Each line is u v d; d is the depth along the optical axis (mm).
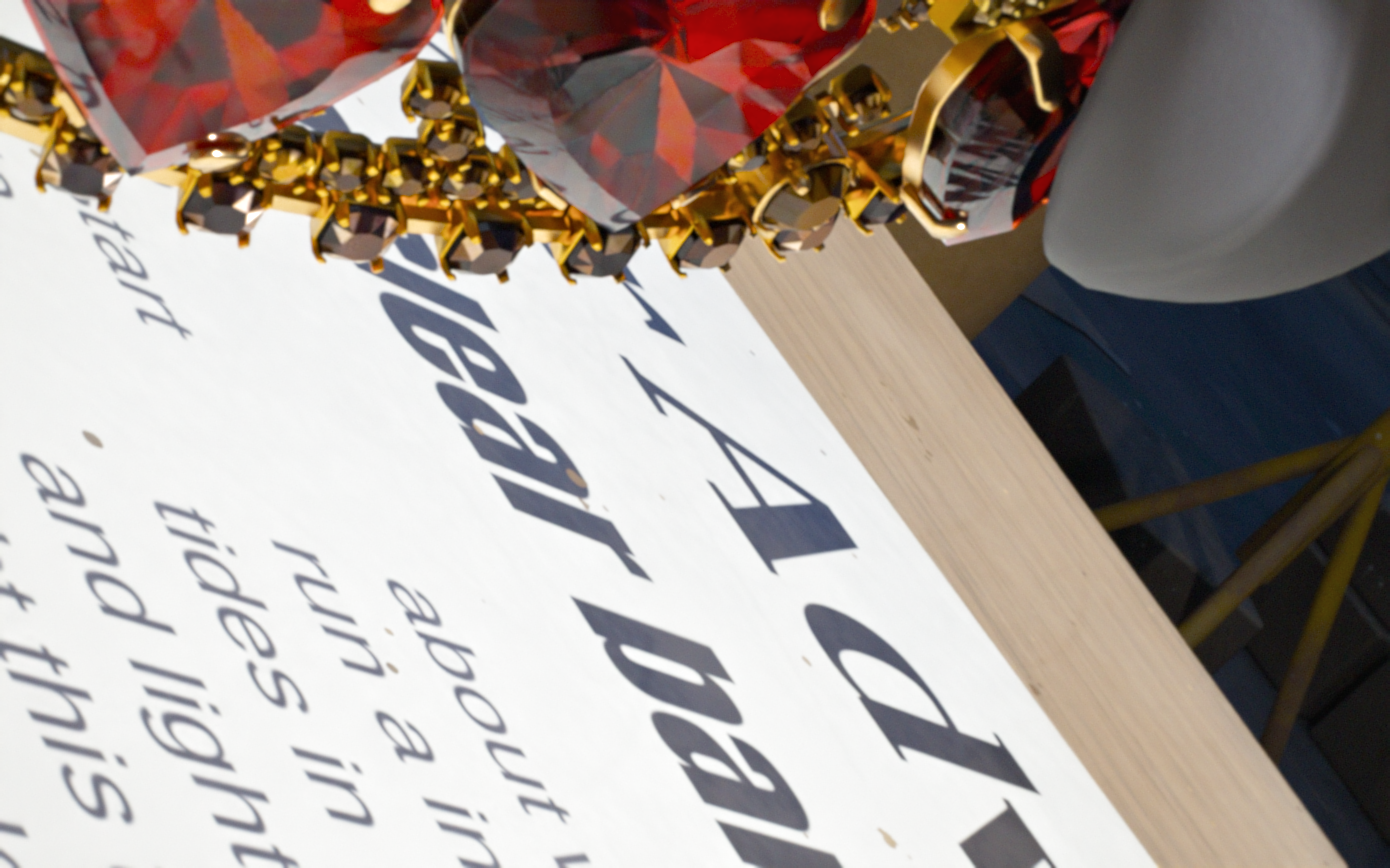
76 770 160
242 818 169
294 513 203
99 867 155
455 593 213
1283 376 6448
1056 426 3923
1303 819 375
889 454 359
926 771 258
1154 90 131
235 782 171
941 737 267
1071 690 342
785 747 237
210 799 168
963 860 248
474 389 245
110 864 156
